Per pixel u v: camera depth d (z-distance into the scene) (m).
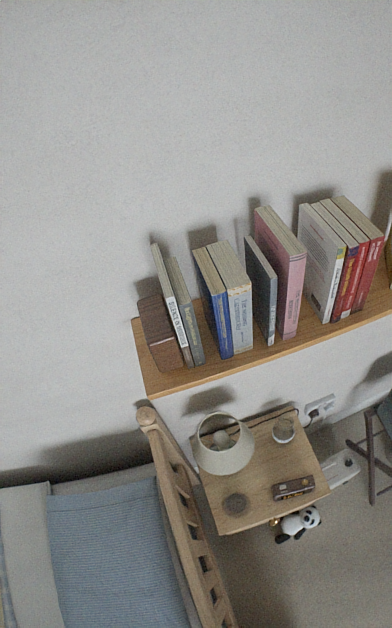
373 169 0.600
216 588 0.970
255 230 0.591
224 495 1.131
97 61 0.351
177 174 0.513
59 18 0.291
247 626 1.149
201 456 0.972
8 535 0.966
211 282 0.509
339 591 1.189
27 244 0.519
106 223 0.541
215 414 1.008
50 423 0.959
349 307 0.624
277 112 0.472
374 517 1.410
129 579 0.728
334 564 1.295
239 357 0.626
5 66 0.313
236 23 0.354
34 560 0.907
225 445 0.980
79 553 0.781
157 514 0.900
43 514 1.033
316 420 1.693
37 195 0.465
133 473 1.194
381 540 1.317
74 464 1.256
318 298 0.629
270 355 0.619
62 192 0.476
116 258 0.598
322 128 0.510
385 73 0.443
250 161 0.529
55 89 0.361
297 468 1.155
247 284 0.499
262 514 1.063
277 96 0.452
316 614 1.131
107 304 0.673
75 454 1.179
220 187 0.552
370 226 0.521
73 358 0.764
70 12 0.290
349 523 1.423
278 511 1.061
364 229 0.517
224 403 1.164
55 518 0.875
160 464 0.911
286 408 1.321
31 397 0.833
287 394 1.278
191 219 0.584
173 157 0.490
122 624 0.633
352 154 0.563
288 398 1.314
